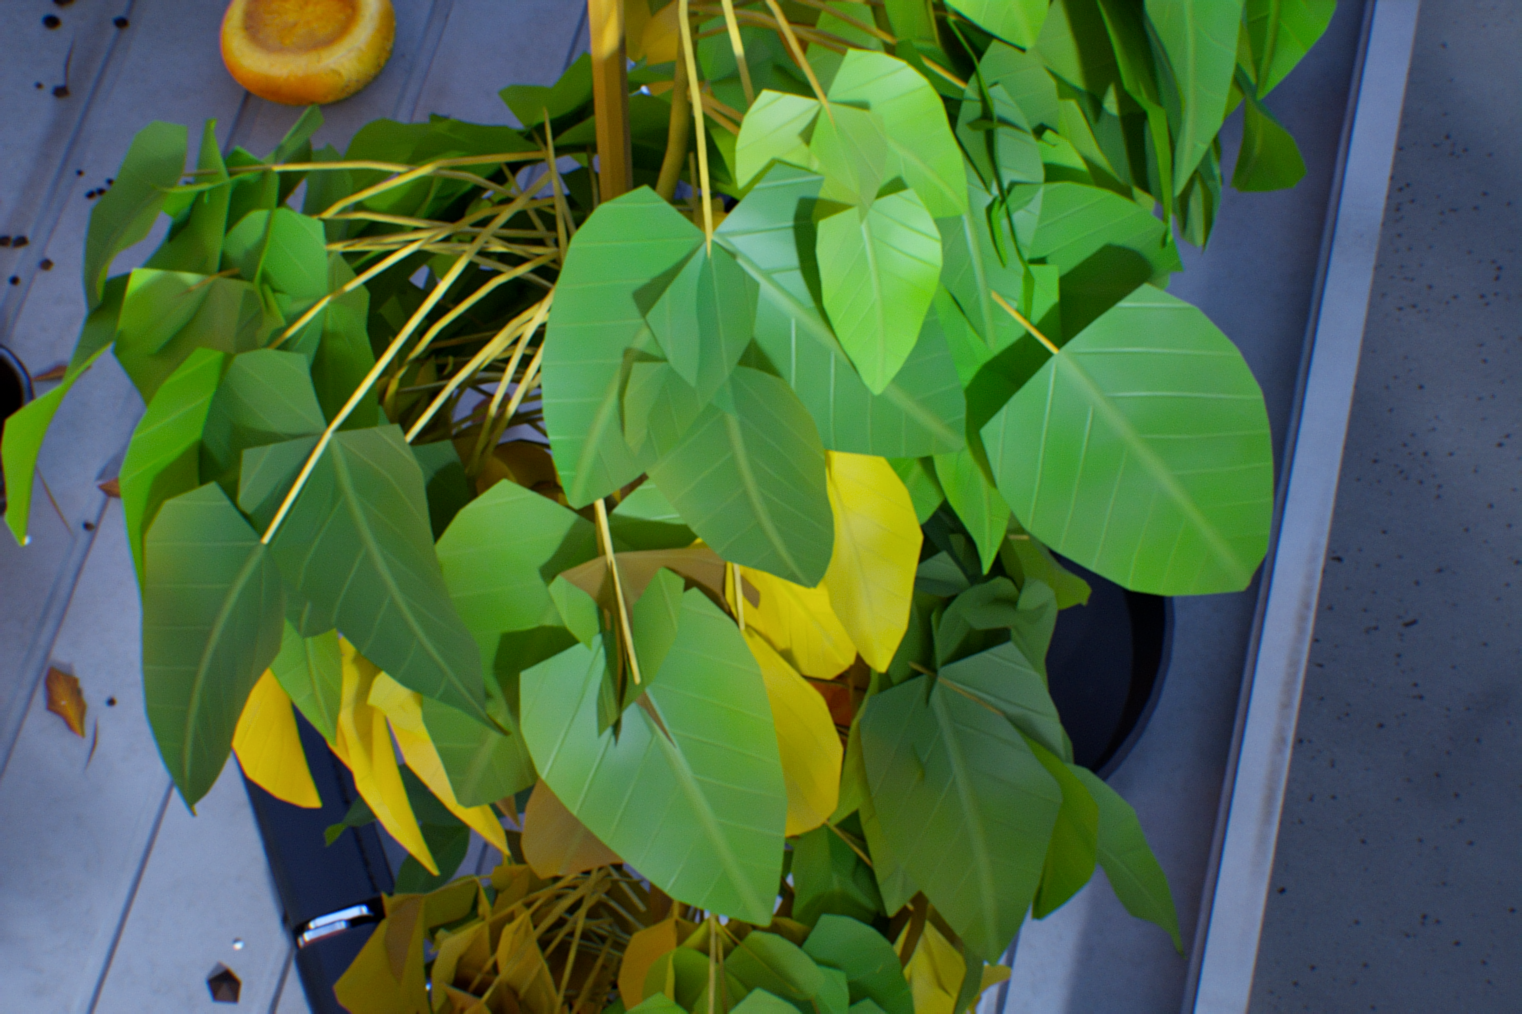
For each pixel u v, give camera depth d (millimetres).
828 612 658
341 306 618
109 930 1353
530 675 625
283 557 615
